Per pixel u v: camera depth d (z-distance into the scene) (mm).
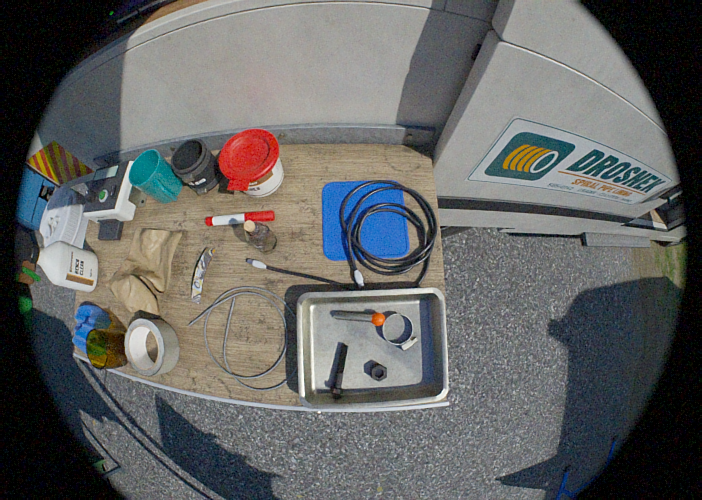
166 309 418
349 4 235
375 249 452
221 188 481
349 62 330
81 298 412
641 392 1072
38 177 1213
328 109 430
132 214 452
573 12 142
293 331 416
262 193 460
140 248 434
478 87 303
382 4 234
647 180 412
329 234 458
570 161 434
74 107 279
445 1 219
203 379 389
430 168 498
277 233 458
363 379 396
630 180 440
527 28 192
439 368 380
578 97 267
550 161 449
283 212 469
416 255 441
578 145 377
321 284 437
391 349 409
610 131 309
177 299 424
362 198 470
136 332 369
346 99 406
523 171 502
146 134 430
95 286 422
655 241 1428
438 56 308
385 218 467
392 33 277
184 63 290
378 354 406
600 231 863
